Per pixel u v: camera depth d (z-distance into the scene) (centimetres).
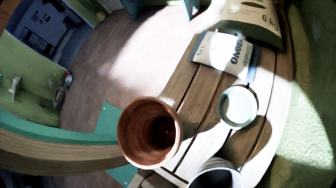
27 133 16.7
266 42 30.1
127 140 28.2
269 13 26.1
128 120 30.1
